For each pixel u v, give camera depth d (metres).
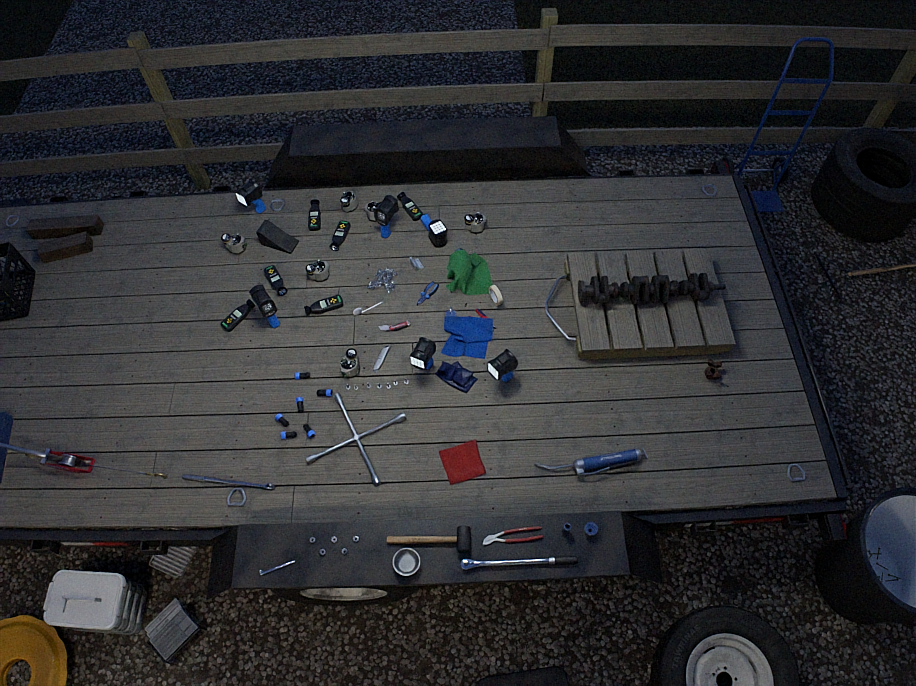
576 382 3.271
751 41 3.803
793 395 3.211
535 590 3.285
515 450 3.091
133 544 2.987
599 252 3.692
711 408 3.184
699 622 2.998
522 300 3.530
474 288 3.574
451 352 3.364
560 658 3.114
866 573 2.739
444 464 3.055
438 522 2.699
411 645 3.157
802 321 4.089
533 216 3.834
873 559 3.286
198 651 3.142
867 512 2.846
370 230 3.797
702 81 4.065
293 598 3.005
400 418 3.149
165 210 3.914
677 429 3.131
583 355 3.298
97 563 3.366
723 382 3.257
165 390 3.278
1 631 3.066
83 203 3.963
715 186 3.945
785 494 2.951
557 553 2.625
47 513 2.948
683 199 3.892
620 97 4.158
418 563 2.576
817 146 4.913
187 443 3.129
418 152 3.833
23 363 3.371
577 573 2.582
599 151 4.889
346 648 3.151
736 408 3.181
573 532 2.668
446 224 3.812
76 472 3.053
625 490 2.981
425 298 3.525
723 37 3.780
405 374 3.313
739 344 3.369
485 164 3.936
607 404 3.206
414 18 5.809
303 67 5.470
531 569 2.594
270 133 5.049
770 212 4.563
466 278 3.534
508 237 3.755
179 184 4.787
